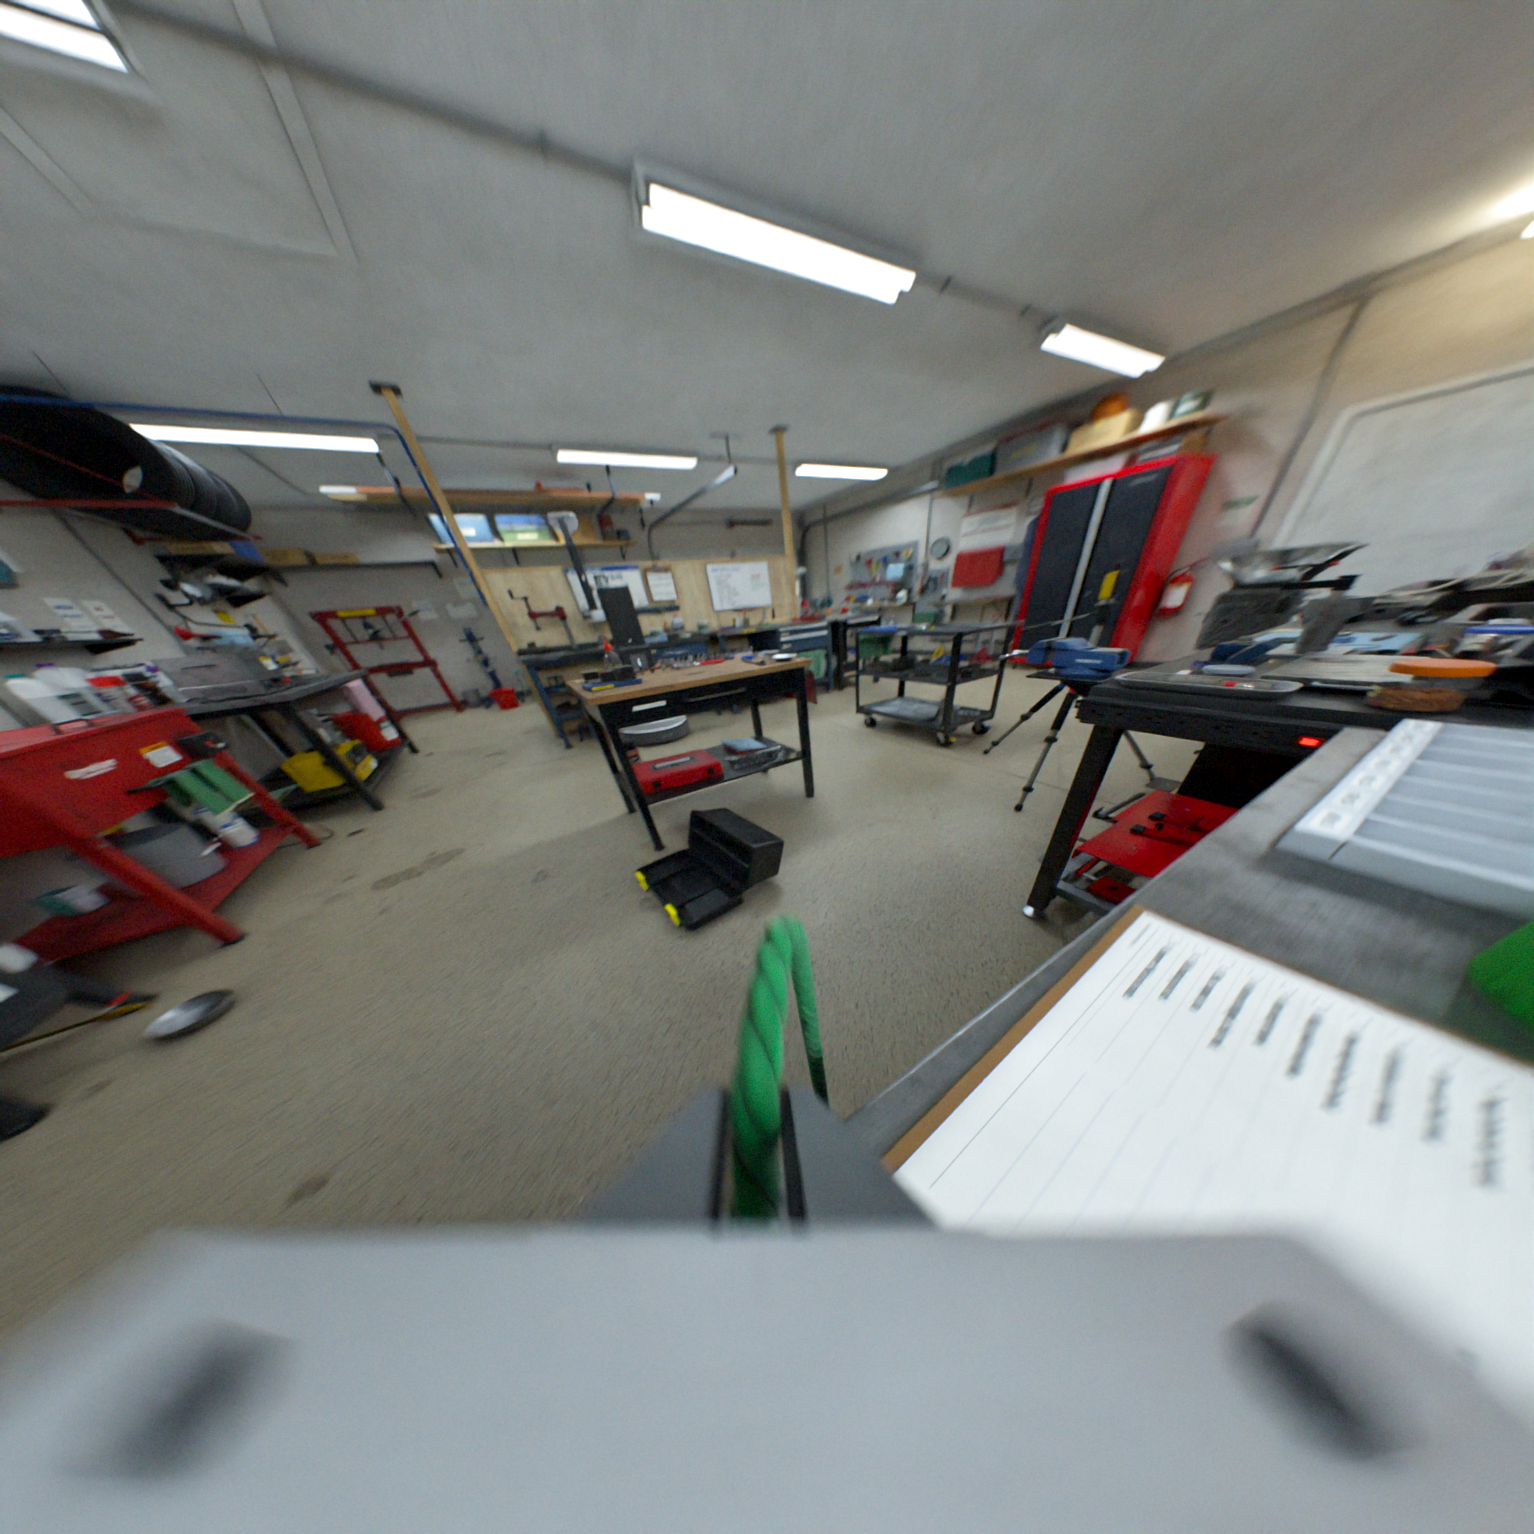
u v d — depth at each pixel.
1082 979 0.200
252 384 2.055
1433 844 0.253
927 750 2.382
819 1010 0.947
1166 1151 0.139
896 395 2.856
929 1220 0.054
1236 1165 0.134
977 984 0.971
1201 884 0.254
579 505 3.815
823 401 2.837
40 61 0.855
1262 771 1.177
